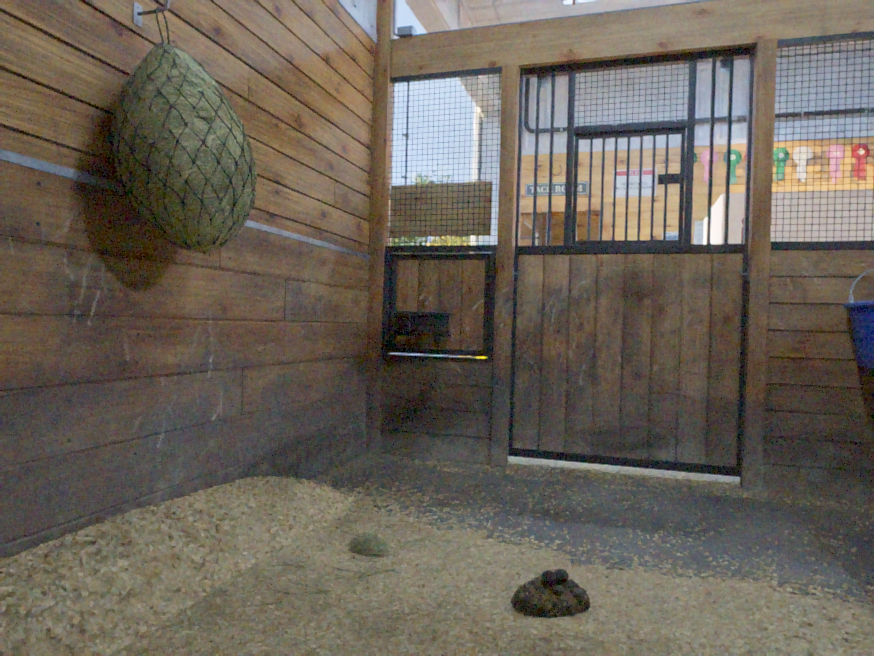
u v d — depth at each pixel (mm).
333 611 1637
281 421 2755
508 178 3384
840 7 2933
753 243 3022
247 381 2497
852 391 2917
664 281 3247
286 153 2731
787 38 3002
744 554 2148
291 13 2732
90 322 1756
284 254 2735
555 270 3416
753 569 2013
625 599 1759
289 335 2796
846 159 6087
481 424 3458
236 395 2430
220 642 1461
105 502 1828
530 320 3459
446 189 3546
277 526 2204
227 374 2371
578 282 3379
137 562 1647
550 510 2610
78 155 1705
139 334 1933
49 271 1627
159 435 2037
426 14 4752
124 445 1891
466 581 1855
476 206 3494
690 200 3200
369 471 3207
